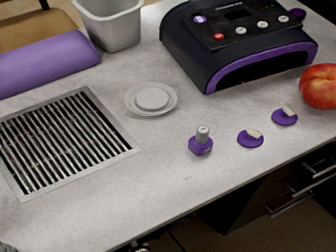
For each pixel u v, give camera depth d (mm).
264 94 684
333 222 1304
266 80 702
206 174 597
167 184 588
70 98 681
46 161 610
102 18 642
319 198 1317
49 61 675
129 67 722
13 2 1952
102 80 704
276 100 677
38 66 671
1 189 585
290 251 1251
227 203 955
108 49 728
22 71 663
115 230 548
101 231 548
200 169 602
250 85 696
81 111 665
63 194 579
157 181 591
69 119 730
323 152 752
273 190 866
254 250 1253
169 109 648
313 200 1348
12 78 660
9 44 1108
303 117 656
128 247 651
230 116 658
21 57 667
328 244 1263
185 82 701
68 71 700
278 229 1291
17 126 718
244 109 666
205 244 1265
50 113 735
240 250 1253
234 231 1288
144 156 615
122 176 596
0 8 1927
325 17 824
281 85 696
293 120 642
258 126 646
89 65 715
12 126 718
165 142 630
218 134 638
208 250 1254
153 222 555
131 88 673
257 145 617
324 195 1277
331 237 1275
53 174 662
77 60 693
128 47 748
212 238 1275
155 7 817
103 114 660
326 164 928
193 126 647
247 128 607
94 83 701
